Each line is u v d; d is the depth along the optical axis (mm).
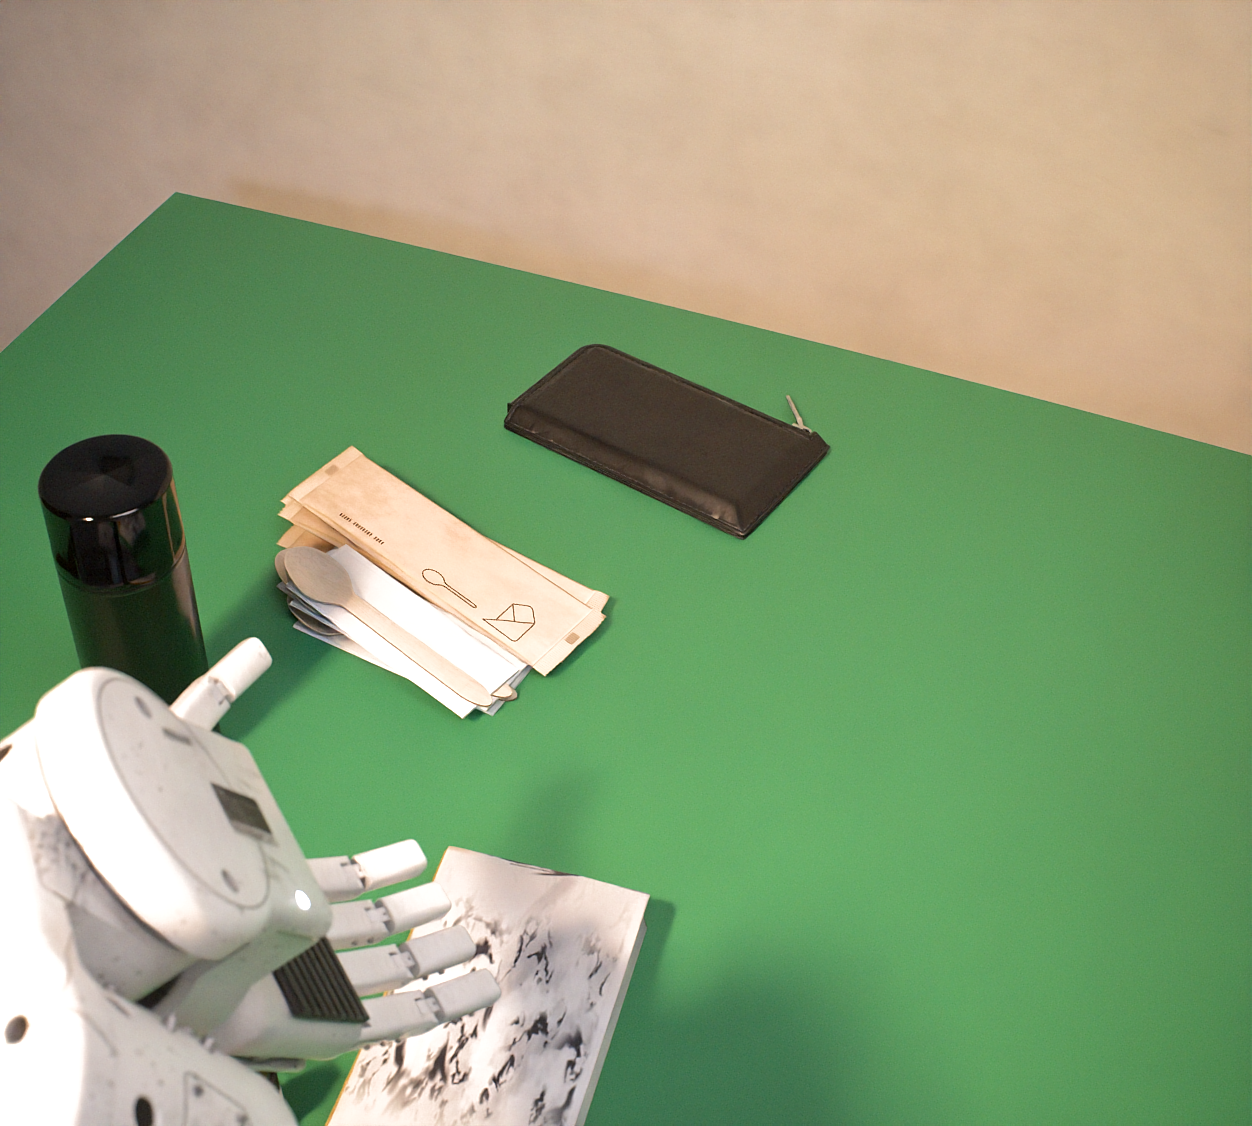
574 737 958
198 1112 378
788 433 1139
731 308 1369
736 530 1079
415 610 996
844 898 883
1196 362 1244
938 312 1301
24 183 1560
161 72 1419
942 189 1233
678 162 1300
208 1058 400
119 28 1404
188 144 1460
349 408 1165
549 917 834
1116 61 1121
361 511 1038
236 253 1302
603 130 1305
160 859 405
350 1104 752
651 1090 797
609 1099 793
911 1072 807
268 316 1242
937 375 1216
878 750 958
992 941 865
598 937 827
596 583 1049
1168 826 922
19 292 1657
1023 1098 797
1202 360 1241
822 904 880
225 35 1371
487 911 835
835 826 917
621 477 1113
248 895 438
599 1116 786
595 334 1237
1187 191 1162
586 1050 781
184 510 1084
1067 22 1116
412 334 1230
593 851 900
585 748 952
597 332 1239
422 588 1008
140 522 794
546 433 1141
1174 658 1017
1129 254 1210
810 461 1132
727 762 948
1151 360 1258
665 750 953
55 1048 342
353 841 899
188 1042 397
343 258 1300
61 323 1230
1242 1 1061
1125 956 859
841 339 1349
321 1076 795
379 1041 614
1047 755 958
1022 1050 817
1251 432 1264
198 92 1419
